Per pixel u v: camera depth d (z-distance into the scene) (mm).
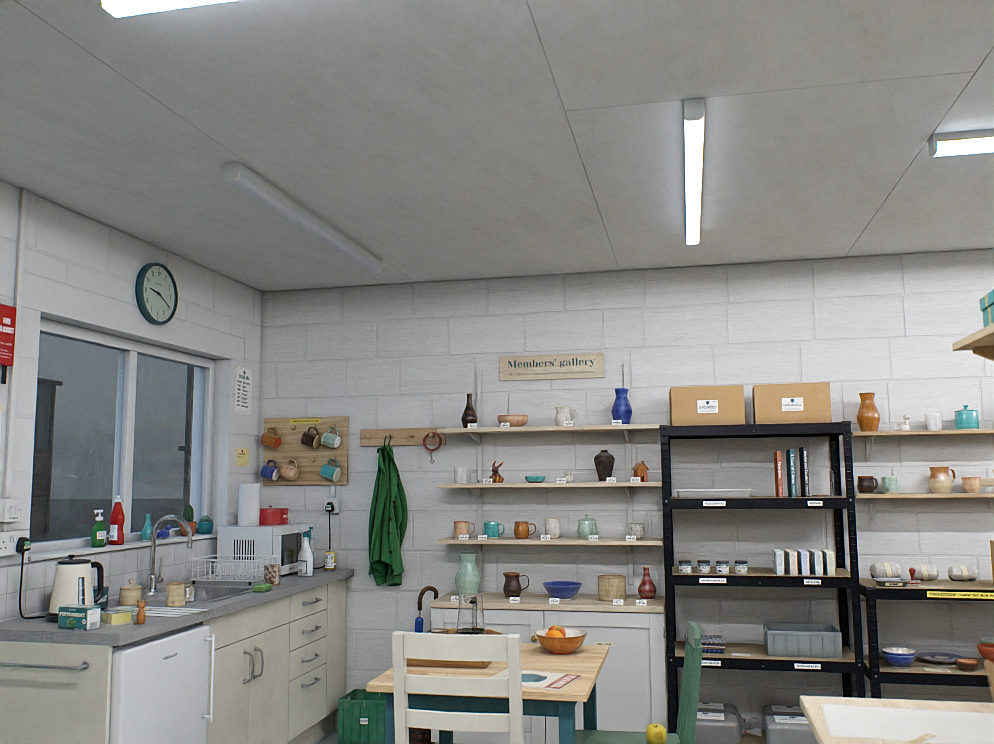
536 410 4885
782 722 4100
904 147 3060
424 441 4938
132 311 4073
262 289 5275
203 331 4671
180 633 3313
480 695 2653
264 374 5276
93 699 2942
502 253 4476
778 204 3700
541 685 2861
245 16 2153
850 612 4412
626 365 4789
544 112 2743
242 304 5095
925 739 1790
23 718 2992
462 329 5033
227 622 3708
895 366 4498
